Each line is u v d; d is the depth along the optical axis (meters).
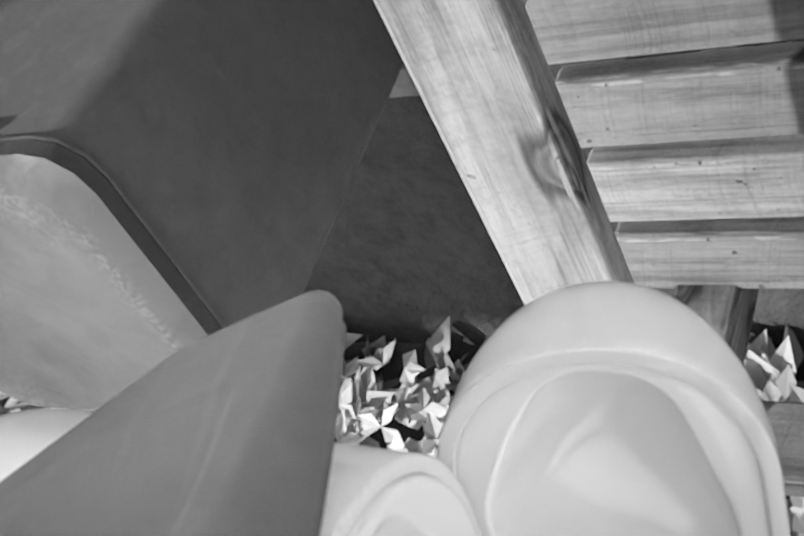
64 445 0.072
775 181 0.779
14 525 0.066
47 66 0.858
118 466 0.066
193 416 0.066
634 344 0.068
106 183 0.780
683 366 0.067
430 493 0.068
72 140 0.781
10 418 0.081
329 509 0.063
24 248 0.831
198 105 0.874
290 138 0.976
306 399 0.064
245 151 0.922
